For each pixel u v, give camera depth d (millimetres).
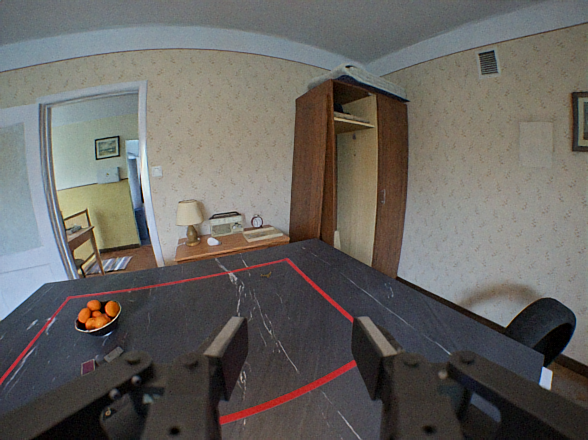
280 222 1898
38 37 509
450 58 1149
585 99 417
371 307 647
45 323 378
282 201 1865
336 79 1262
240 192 1662
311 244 1266
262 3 997
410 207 1883
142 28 936
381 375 55
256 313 644
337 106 1523
